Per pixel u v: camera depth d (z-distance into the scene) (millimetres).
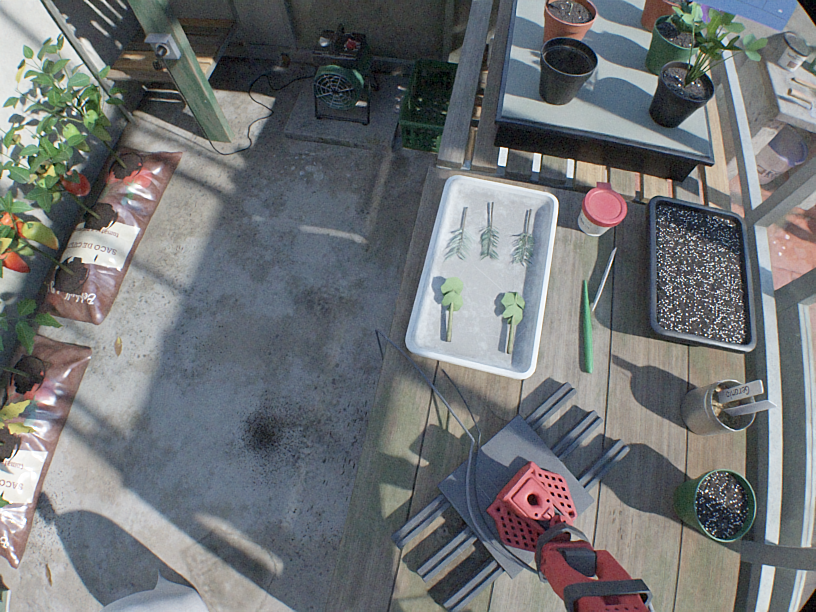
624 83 709
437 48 1795
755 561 533
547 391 618
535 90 705
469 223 717
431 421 609
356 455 1354
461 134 785
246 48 1903
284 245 1625
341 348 1478
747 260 618
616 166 744
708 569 523
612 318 653
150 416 1414
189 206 1703
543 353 638
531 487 483
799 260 1542
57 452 1375
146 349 1497
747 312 593
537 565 456
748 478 678
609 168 753
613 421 600
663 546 538
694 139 664
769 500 549
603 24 765
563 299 667
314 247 1618
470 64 849
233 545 1268
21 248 1237
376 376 1440
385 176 1721
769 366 617
